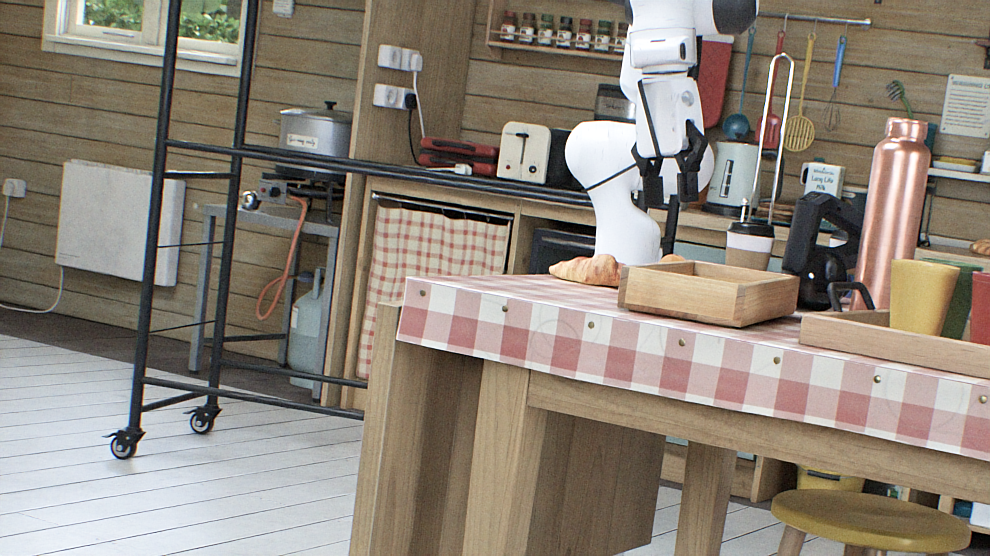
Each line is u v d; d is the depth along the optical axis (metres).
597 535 2.815
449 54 5.911
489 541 2.234
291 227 5.729
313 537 3.980
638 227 3.087
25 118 6.952
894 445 1.985
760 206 5.068
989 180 5.137
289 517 4.136
